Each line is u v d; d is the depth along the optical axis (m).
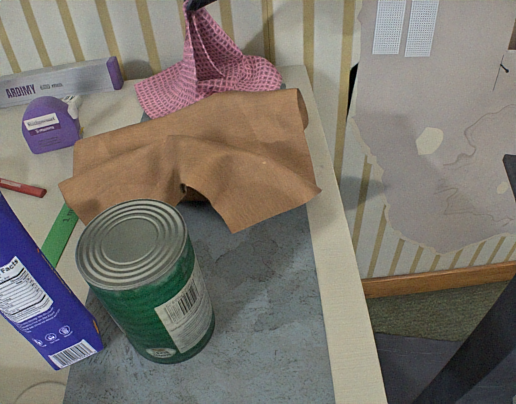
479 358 0.562
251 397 0.263
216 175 0.330
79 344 0.270
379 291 1.163
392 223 0.961
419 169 0.836
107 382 0.273
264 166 0.348
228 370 0.279
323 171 0.431
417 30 0.613
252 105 0.394
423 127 0.757
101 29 0.592
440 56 0.647
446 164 0.829
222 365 0.282
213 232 0.377
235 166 0.341
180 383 0.273
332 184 0.416
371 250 1.035
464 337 1.061
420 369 0.997
